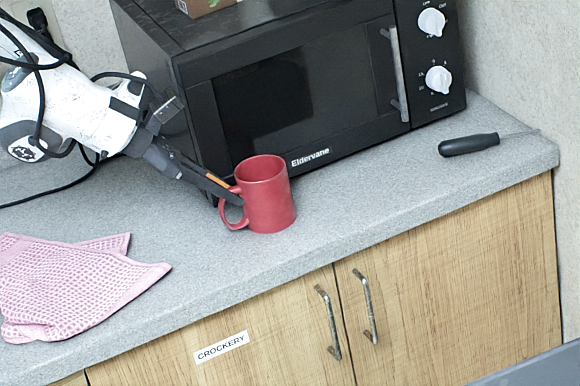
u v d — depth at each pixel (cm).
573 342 152.7
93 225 188.2
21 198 199.6
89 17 206.7
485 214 187.0
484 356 201.9
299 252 171.8
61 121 158.5
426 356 195.6
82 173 203.3
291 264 171.3
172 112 164.5
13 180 205.5
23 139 161.0
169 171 163.9
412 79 189.1
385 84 187.1
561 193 190.9
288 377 184.1
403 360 193.7
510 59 189.7
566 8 168.8
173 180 195.9
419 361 195.4
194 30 178.0
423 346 194.3
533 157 183.1
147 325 164.9
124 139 161.7
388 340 190.1
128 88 164.2
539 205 191.4
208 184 170.3
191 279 170.8
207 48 172.1
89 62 210.4
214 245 177.3
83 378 166.8
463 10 198.3
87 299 169.1
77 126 159.7
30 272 178.6
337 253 174.2
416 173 184.6
